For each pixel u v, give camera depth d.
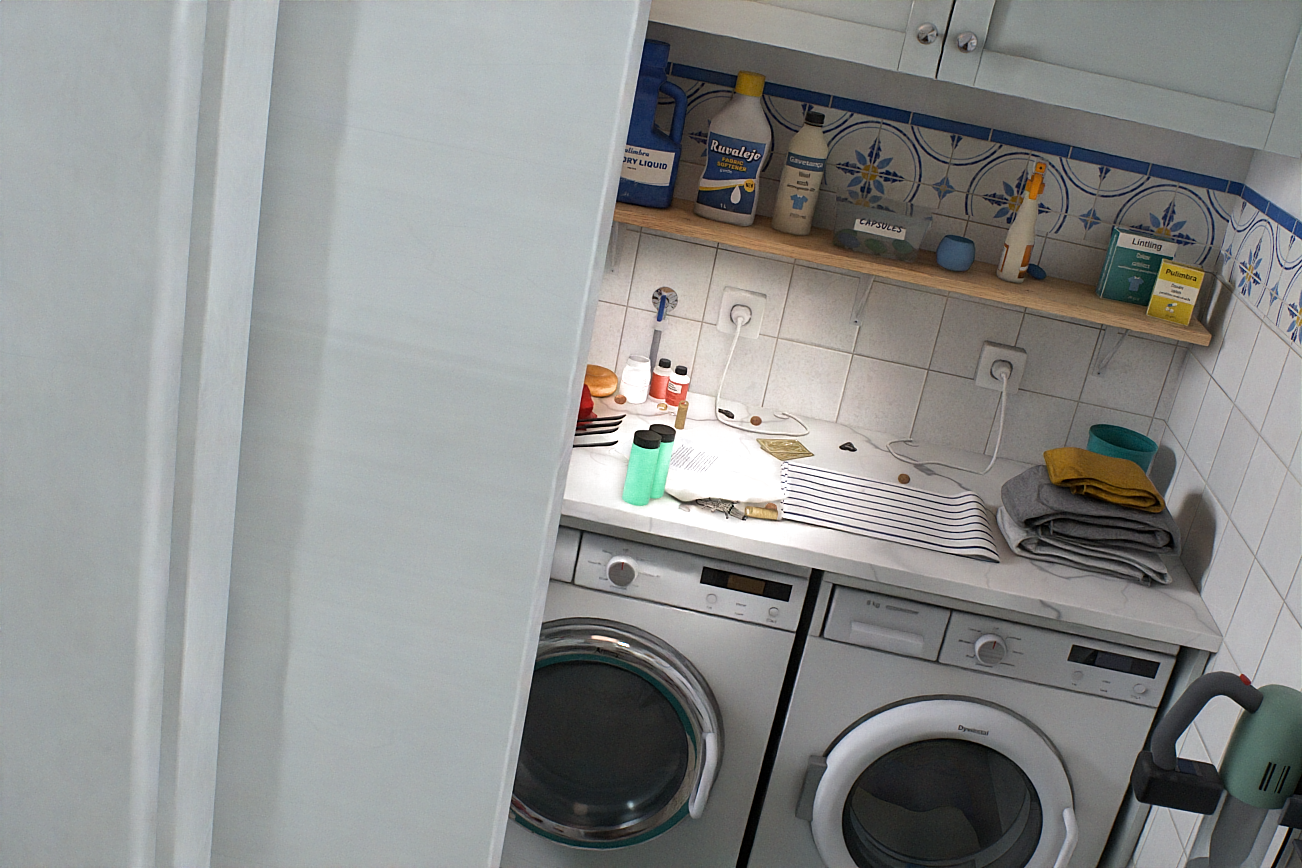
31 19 0.345
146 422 0.381
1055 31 2.201
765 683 2.400
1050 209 2.625
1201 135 2.225
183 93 0.350
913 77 2.576
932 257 2.623
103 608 0.403
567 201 0.406
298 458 0.444
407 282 0.420
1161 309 2.509
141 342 0.372
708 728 2.395
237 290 0.405
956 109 2.587
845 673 2.377
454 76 0.397
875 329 2.742
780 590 2.330
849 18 2.228
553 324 0.420
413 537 0.450
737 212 2.549
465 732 0.473
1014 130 2.589
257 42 0.378
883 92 2.591
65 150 0.356
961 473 2.681
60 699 0.416
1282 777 1.717
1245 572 2.190
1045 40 2.208
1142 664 2.310
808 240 2.560
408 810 0.487
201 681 0.446
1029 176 2.608
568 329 0.420
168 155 0.354
